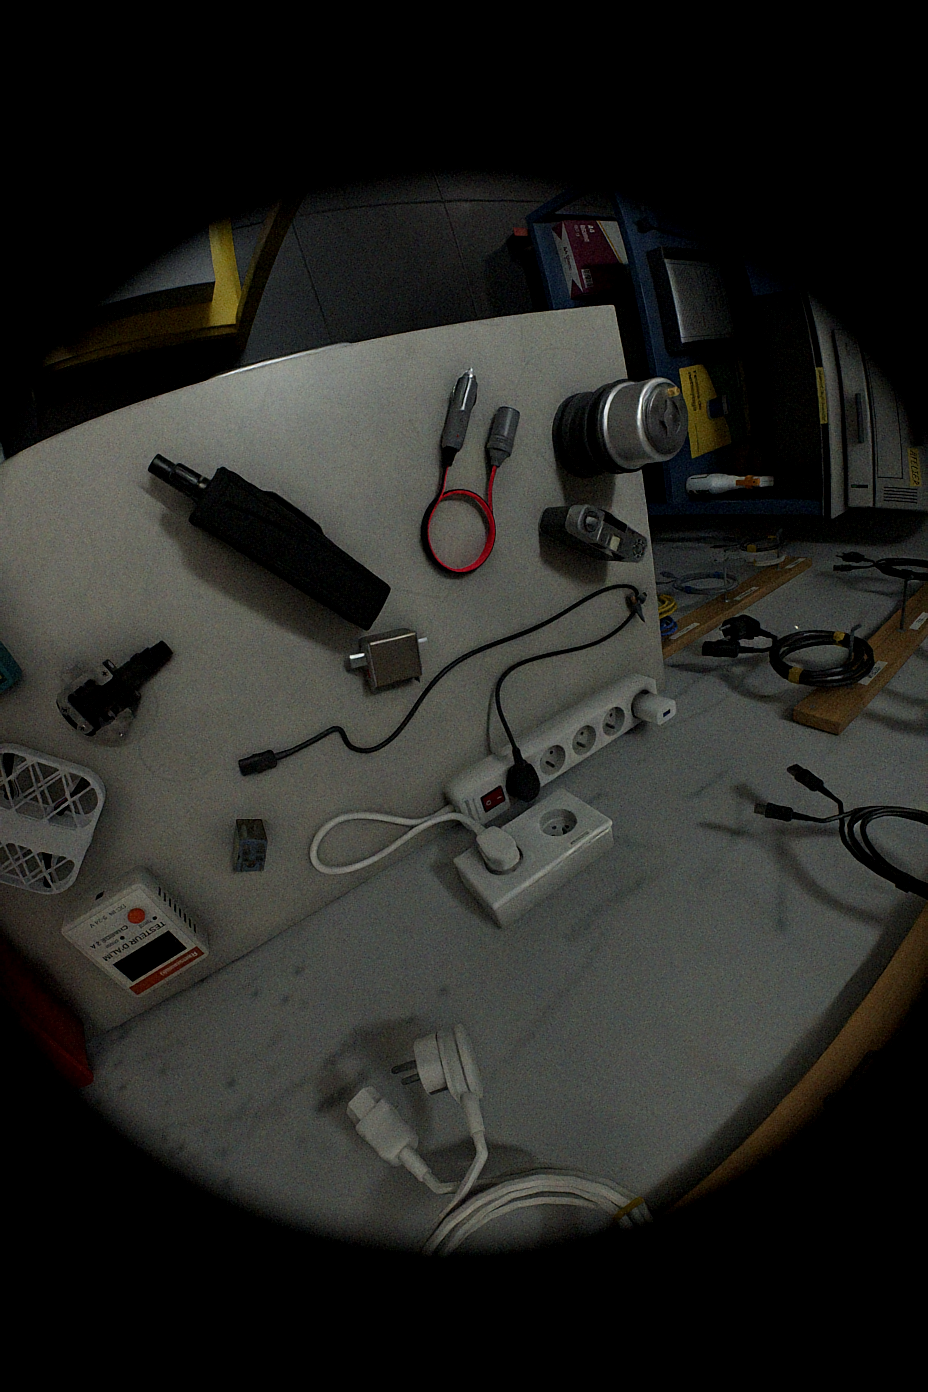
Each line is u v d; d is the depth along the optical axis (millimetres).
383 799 524
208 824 437
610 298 1298
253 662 416
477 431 452
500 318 427
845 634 593
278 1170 303
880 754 481
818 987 314
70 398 879
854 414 798
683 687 715
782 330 1158
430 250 1135
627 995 360
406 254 1112
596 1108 297
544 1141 287
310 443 385
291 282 1016
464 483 462
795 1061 278
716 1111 270
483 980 408
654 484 1522
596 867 479
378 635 454
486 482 473
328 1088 356
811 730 550
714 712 640
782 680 655
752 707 624
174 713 396
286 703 441
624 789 564
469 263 1194
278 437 371
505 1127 302
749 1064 288
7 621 314
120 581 347
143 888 392
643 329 1051
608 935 411
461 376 427
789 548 1099
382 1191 280
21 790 349
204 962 475
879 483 822
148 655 356
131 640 363
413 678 498
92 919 376
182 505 353
